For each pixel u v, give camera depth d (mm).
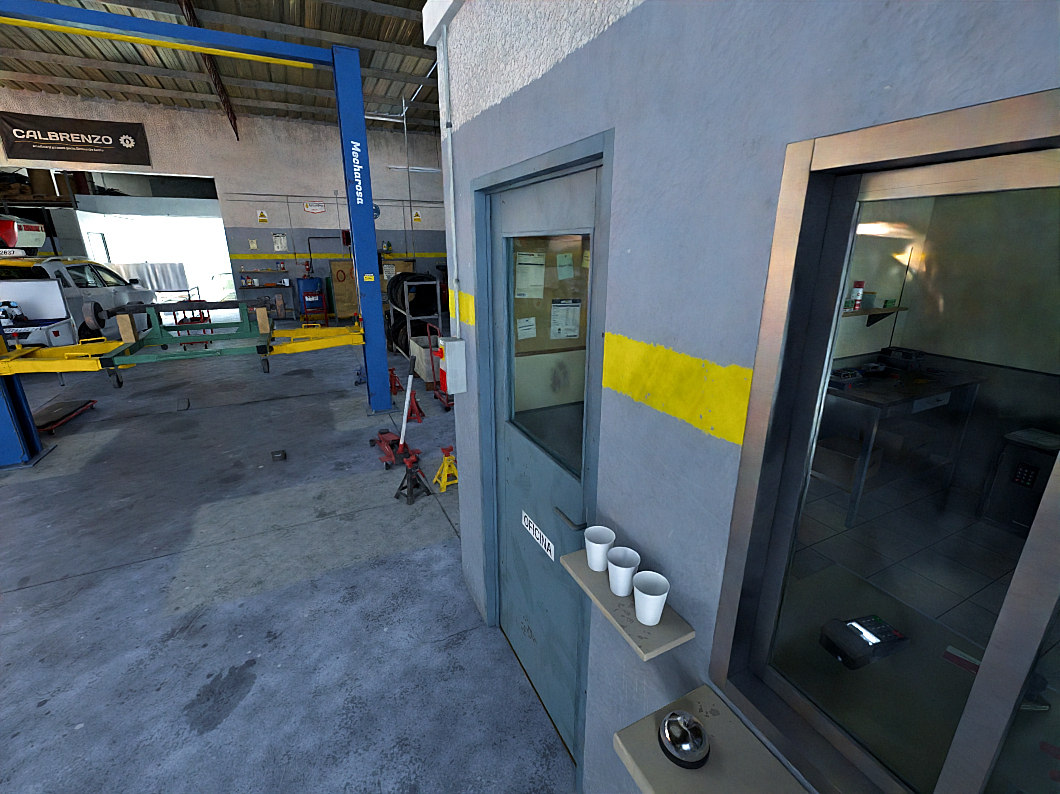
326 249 12078
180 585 2577
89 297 7533
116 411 5285
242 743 1759
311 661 2104
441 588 2551
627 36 881
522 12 1221
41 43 7255
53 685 1993
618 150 946
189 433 4663
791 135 624
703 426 834
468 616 2358
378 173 12141
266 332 4471
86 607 2421
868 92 538
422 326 6783
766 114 652
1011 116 436
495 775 1651
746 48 667
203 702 1917
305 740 1769
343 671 2055
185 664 2091
